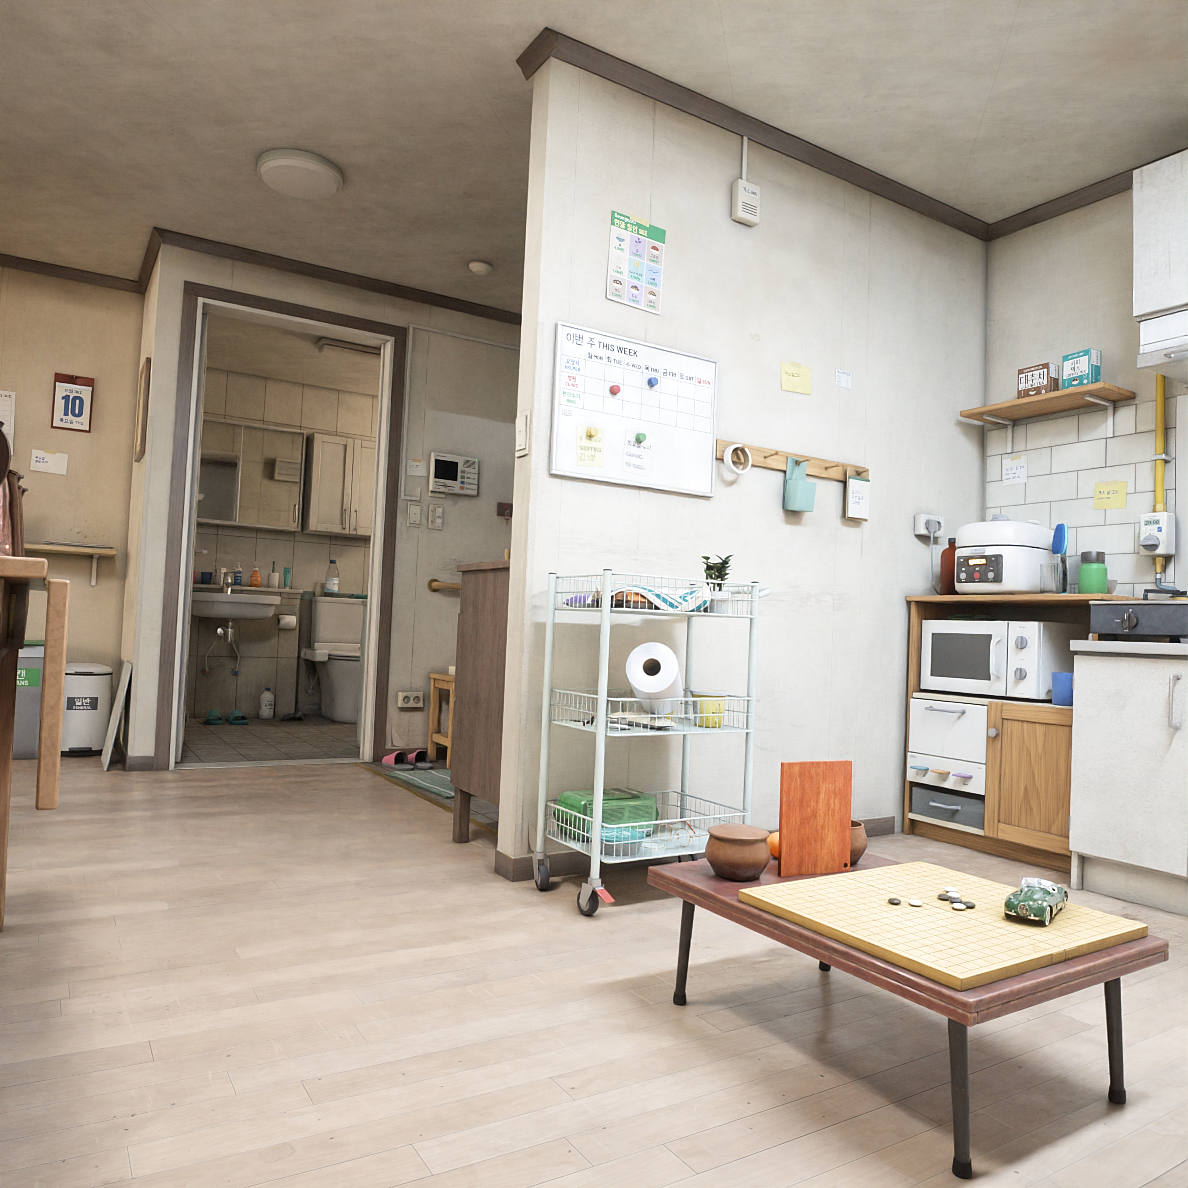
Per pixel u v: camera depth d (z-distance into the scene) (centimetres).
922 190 320.3
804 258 296.2
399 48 252.4
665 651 215.8
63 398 424.4
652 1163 112.4
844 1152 116.3
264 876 231.0
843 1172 111.8
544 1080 132.5
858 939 123.8
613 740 254.6
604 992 166.4
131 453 441.4
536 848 233.7
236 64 261.9
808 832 162.9
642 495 260.7
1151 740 232.1
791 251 293.1
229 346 542.9
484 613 266.6
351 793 348.2
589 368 250.1
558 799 236.0
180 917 196.3
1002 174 306.2
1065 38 234.6
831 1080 135.8
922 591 325.5
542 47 246.2
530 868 239.4
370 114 286.6
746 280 282.7
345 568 639.0
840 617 303.0
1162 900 231.8
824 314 300.7
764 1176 110.5
